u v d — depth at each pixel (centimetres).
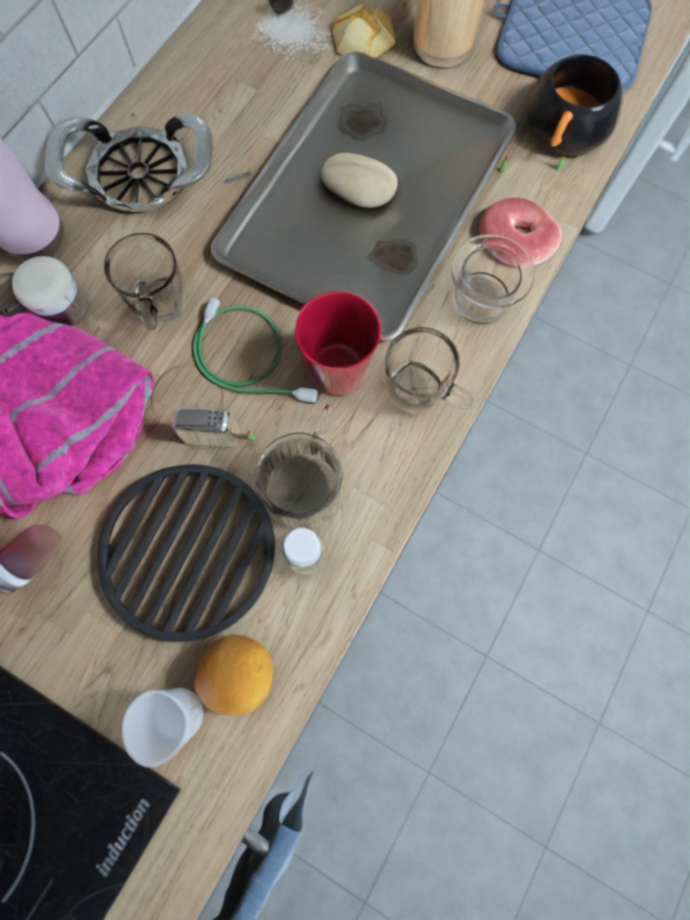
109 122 77.2
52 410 61.5
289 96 78.5
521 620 148.2
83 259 71.6
